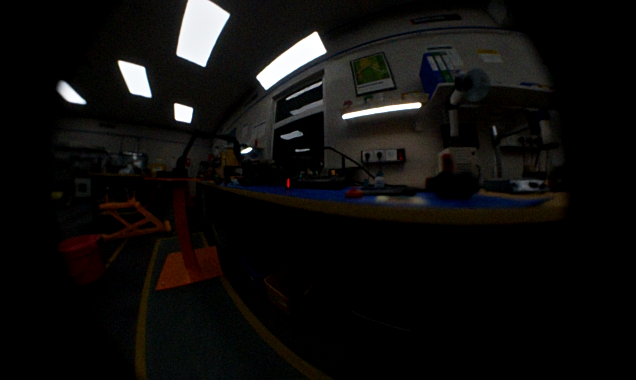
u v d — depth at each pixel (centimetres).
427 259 52.9
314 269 76.9
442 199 16.7
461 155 35.7
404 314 24.3
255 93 204.5
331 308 49.3
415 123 63.3
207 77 148.3
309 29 95.0
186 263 59.7
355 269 84.2
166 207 192.3
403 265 65.6
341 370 15.2
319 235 86.6
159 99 144.8
